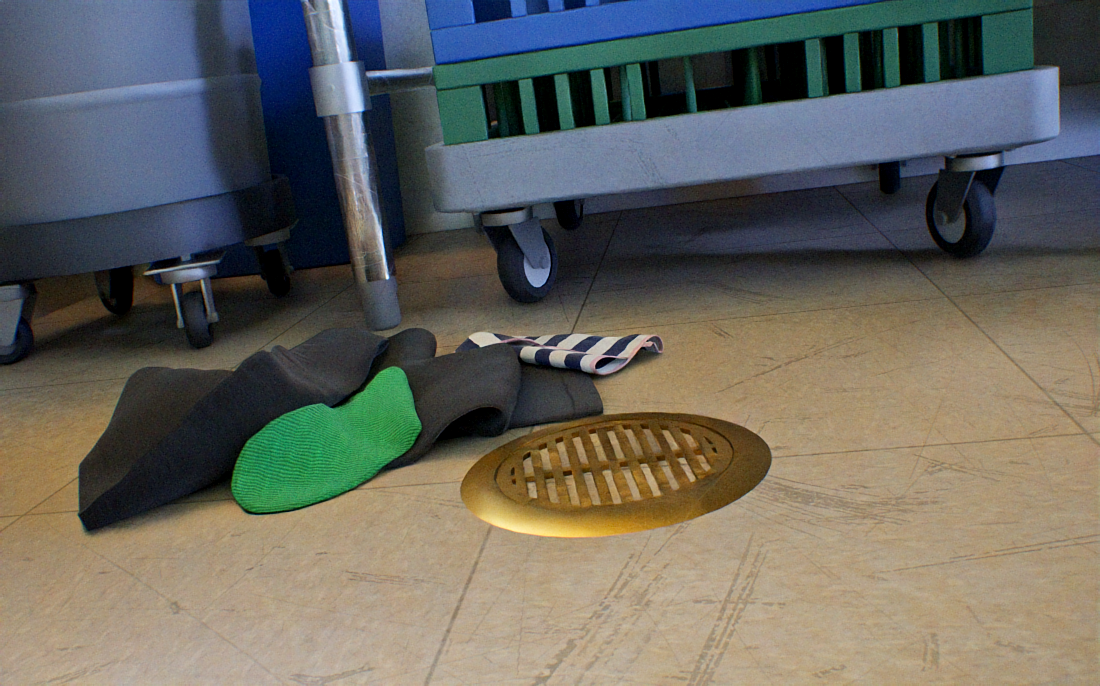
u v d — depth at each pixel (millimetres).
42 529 604
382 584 478
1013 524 453
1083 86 1414
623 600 435
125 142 958
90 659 447
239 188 1048
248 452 606
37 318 1309
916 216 1176
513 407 661
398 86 1084
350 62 913
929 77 859
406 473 611
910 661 367
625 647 400
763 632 397
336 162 938
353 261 963
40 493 665
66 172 953
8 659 457
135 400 707
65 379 965
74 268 960
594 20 877
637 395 693
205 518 586
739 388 679
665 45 876
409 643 424
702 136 874
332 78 910
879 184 1442
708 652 389
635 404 676
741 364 729
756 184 1505
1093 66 1416
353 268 968
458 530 524
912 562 433
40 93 929
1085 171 1316
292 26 1299
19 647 467
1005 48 846
